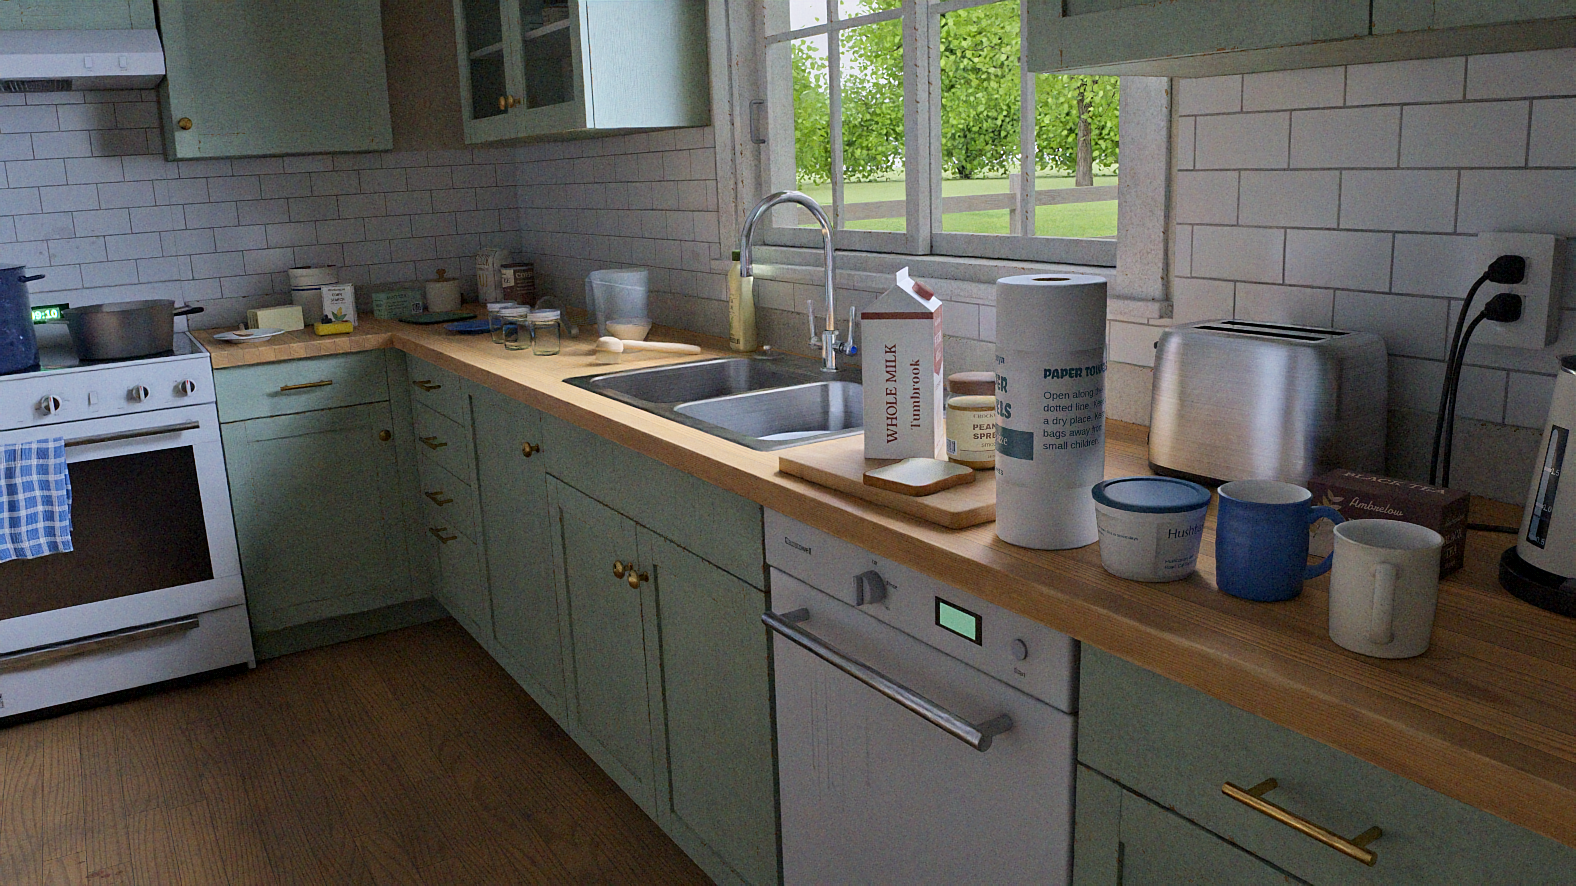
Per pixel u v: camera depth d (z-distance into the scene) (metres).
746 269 2.154
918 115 2.191
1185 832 1.055
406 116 3.709
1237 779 0.994
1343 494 1.126
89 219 3.268
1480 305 1.265
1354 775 0.894
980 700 1.290
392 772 2.615
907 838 1.459
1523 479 1.278
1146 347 1.736
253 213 3.507
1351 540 0.967
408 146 3.729
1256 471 1.347
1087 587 1.106
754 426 2.123
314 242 3.619
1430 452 1.369
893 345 1.491
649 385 2.407
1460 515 1.083
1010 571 1.158
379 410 3.255
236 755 2.711
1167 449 1.447
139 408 2.865
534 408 2.399
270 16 3.162
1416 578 0.896
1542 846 0.771
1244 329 1.409
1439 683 0.871
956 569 1.223
